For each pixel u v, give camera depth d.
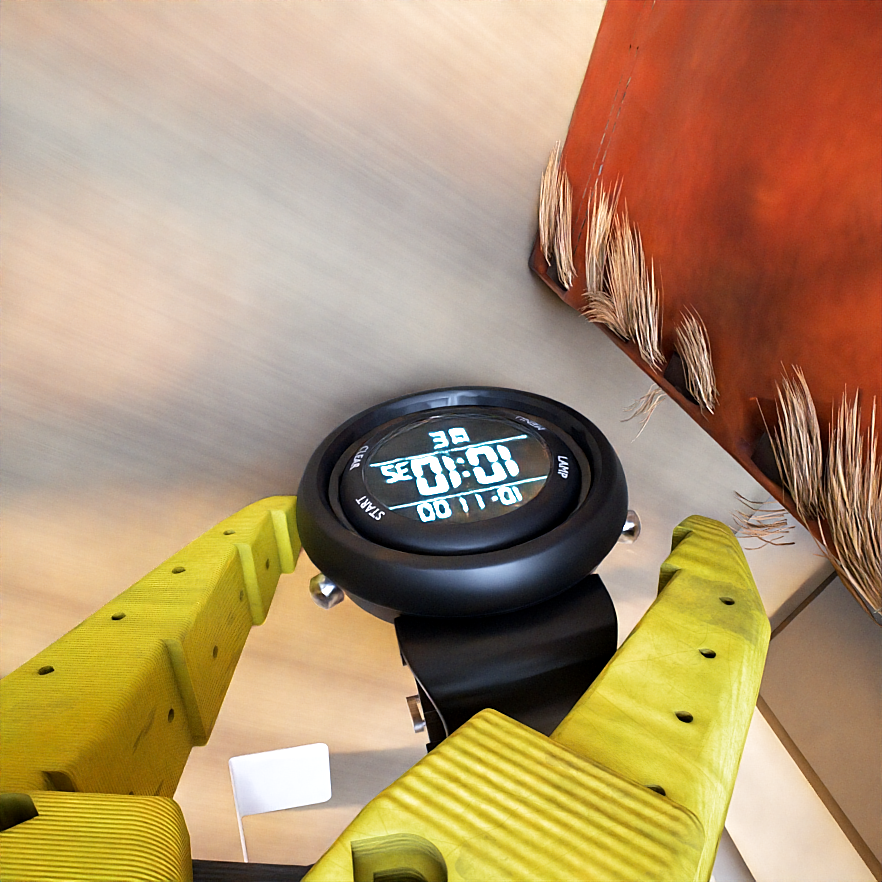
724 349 0.088
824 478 0.072
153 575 0.097
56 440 0.142
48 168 0.118
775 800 0.160
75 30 0.110
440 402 0.132
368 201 0.131
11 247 0.123
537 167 0.134
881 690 0.141
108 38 0.111
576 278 0.123
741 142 0.082
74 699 0.076
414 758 0.214
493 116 0.128
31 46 0.110
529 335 0.151
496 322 0.148
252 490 0.157
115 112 0.116
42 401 0.138
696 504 0.185
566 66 0.126
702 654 0.080
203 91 0.117
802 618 0.159
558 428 0.123
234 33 0.114
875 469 0.068
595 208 0.116
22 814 0.054
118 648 0.084
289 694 0.190
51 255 0.125
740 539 0.191
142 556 0.159
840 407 0.071
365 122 0.124
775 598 0.177
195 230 0.128
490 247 0.140
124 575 0.161
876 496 0.065
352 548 0.100
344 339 0.143
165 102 0.117
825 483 0.073
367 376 0.149
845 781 0.140
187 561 0.099
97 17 0.110
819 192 0.071
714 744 0.069
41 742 0.071
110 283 0.129
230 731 0.193
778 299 0.078
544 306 0.149
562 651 0.095
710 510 0.187
